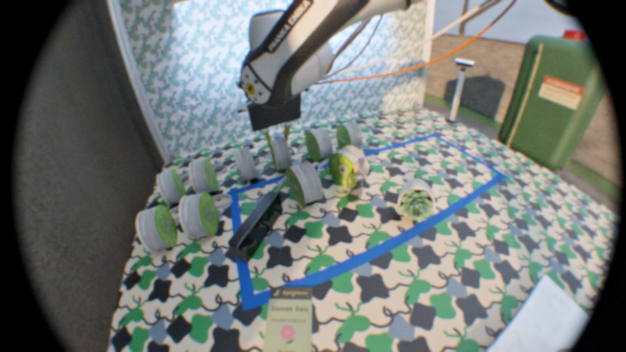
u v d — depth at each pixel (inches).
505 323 8.60
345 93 36.63
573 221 13.38
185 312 11.03
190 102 26.89
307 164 18.28
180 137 29.03
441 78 177.08
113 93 25.25
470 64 28.23
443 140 29.59
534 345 6.56
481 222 15.79
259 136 33.77
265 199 16.86
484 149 26.97
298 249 15.53
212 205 17.64
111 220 20.99
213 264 14.41
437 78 181.77
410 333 9.68
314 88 33.84
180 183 21.26
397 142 29.33
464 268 12.54
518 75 44.38
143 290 11.95
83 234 15.24
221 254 15.21
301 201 18.65
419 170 23.18
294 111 20.11
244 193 21.53
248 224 14.64
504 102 124.14
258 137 33.45
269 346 9.62
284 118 20.27
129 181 27.75
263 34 11.67
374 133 32.19
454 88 166.97
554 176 20.03
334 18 6.50
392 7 6.52
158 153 37.88
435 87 188.56
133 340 8.75
